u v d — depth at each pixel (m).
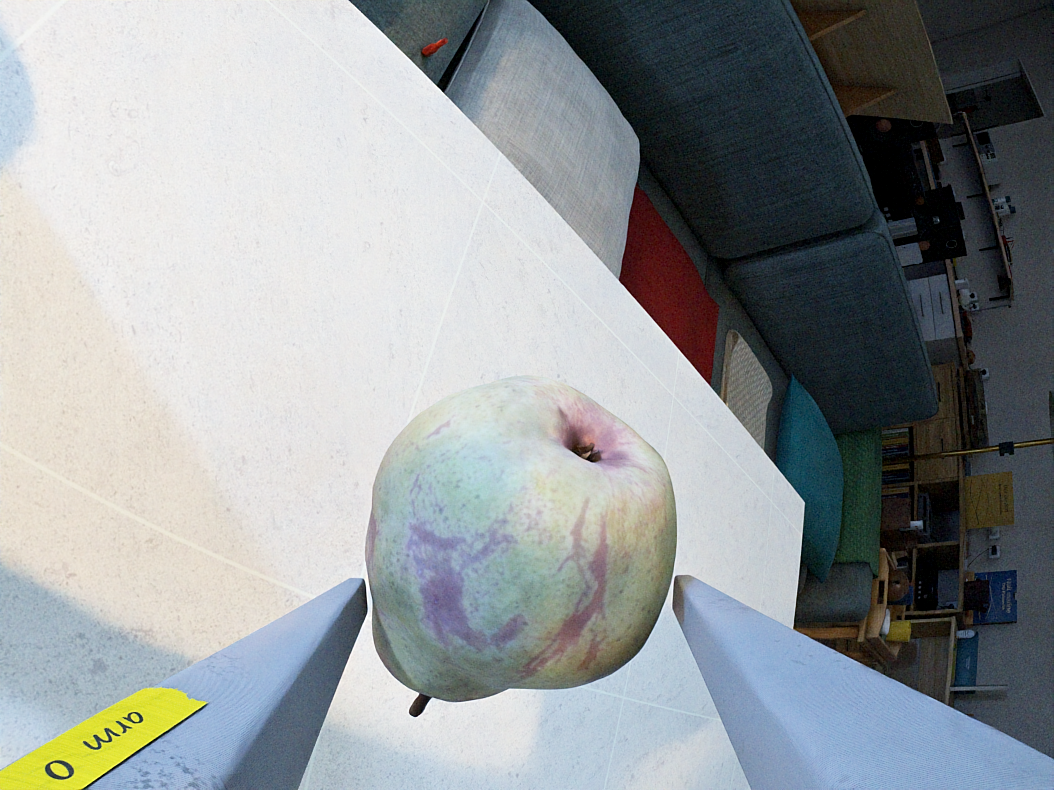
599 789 0.367
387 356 0.291
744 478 0.585
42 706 0.156
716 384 1.430
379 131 0.301
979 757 0.066
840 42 1.402
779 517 0.650
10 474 0.161
